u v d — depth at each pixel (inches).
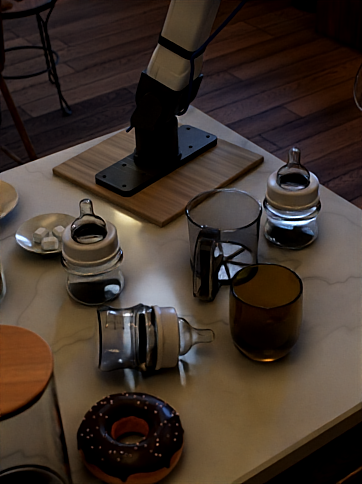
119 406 32.28
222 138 52.14
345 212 45.12
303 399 34.36
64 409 34.42
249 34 158.26
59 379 35.83
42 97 139.92
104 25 164.72
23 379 25.67
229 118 131.33
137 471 30.19
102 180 47.20
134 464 30.21
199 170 48.43
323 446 36.66
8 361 26.34
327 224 44.29
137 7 172.00
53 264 42.39
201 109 134.14
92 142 52.36
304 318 38.38
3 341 27.10
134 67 148.10
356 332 37.48
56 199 47.25
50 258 42.81
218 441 32.76
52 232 43.70
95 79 144.74
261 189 47.27
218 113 132.82
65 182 48.67
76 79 145.06
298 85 139.89
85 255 37.92
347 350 36.58
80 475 31.66
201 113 54.93
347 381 35.08
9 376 25.80
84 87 142.35
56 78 131.87
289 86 139.70
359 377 35.23
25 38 161.05
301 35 157.03
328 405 34.04
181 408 34.23
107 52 153.92
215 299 39.71
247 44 154.46
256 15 165.98
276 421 33.47
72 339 37.83
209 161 49.20
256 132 127.38
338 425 33.61
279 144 124.19
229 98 136.91
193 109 55.43
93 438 31.09
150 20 165.88
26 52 155.52
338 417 33.55
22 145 126.95
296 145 123.77
